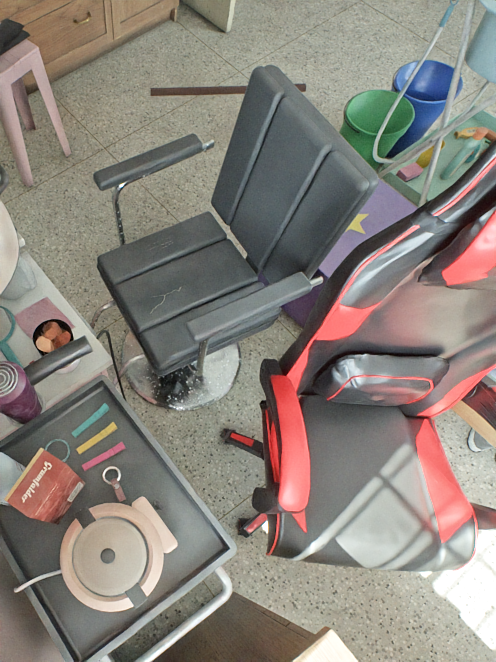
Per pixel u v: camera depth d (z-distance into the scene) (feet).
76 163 6.661
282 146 2.925
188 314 3.692
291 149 2.865
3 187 1.775
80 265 5.963
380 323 2.560
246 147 3.244
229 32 7.546
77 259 6.003
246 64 7.243
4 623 2.333
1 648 2.115
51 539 2.164
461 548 2.966
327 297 2.317
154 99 7.074
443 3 7.512
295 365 3.018
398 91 5.605
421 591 4.326
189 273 3.842
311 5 7.668
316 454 3.335
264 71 2.900
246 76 7.143
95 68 7.413
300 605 4.336
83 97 7.178
